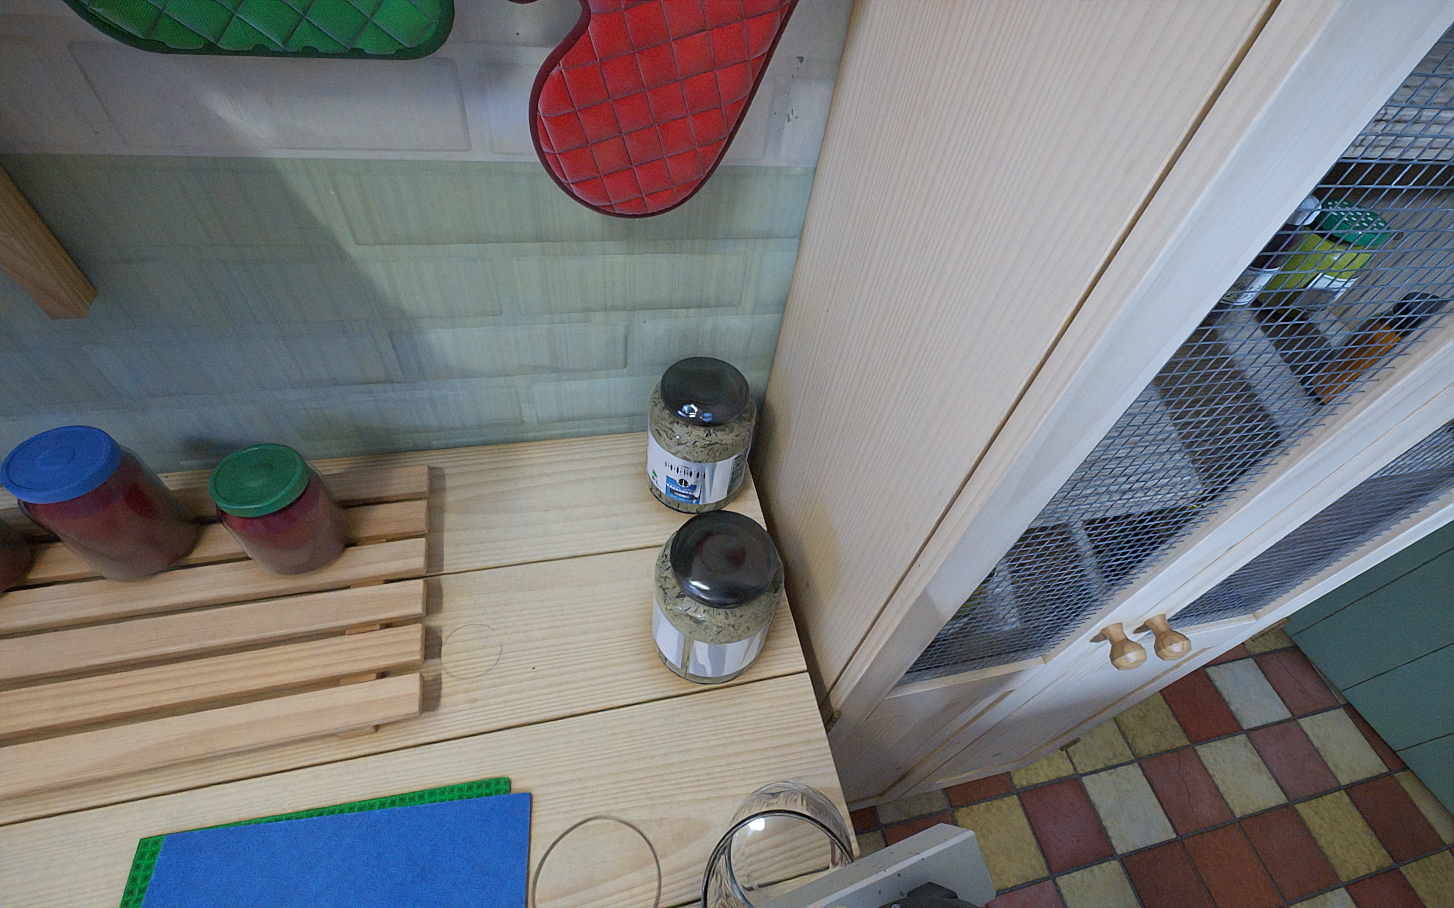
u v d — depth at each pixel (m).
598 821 0.521
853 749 0.840
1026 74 0.310
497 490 0.692
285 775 0.509
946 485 0.413
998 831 1.337
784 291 0.665
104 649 0.519
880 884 0.247
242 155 0.459
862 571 0.552
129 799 0.488
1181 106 0.236
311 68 0.427
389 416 0.670
